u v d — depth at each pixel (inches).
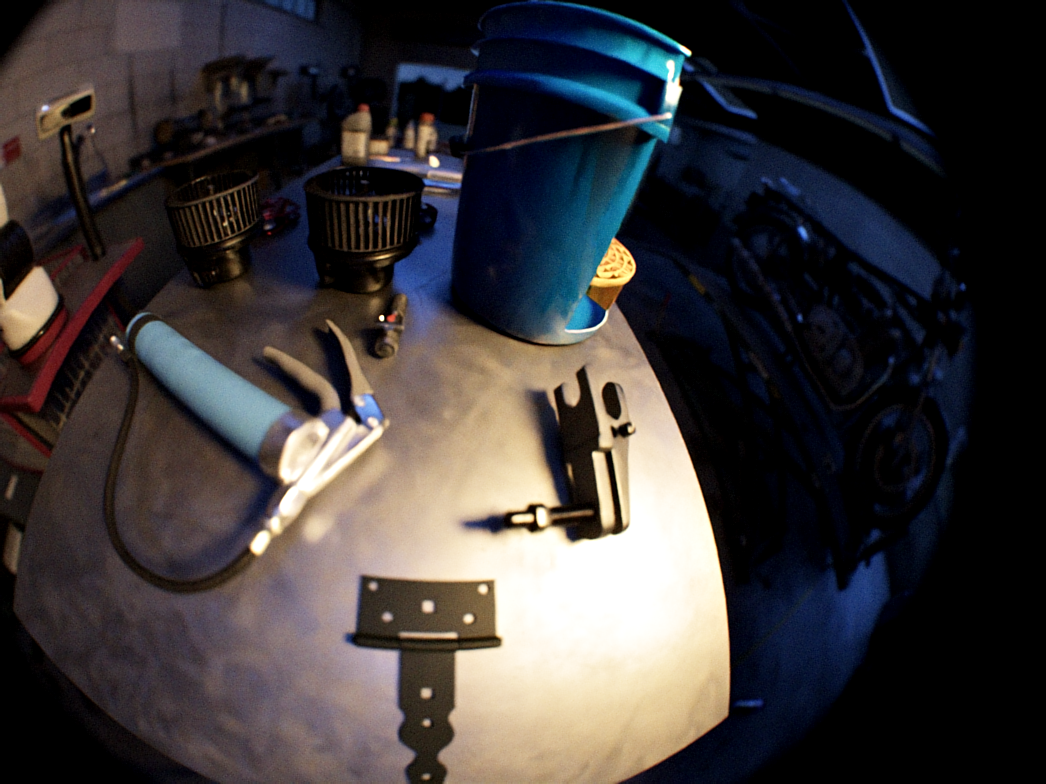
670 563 7.73
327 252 12.96
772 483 44.53
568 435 10.79
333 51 124.72
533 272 11.99
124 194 30.07
